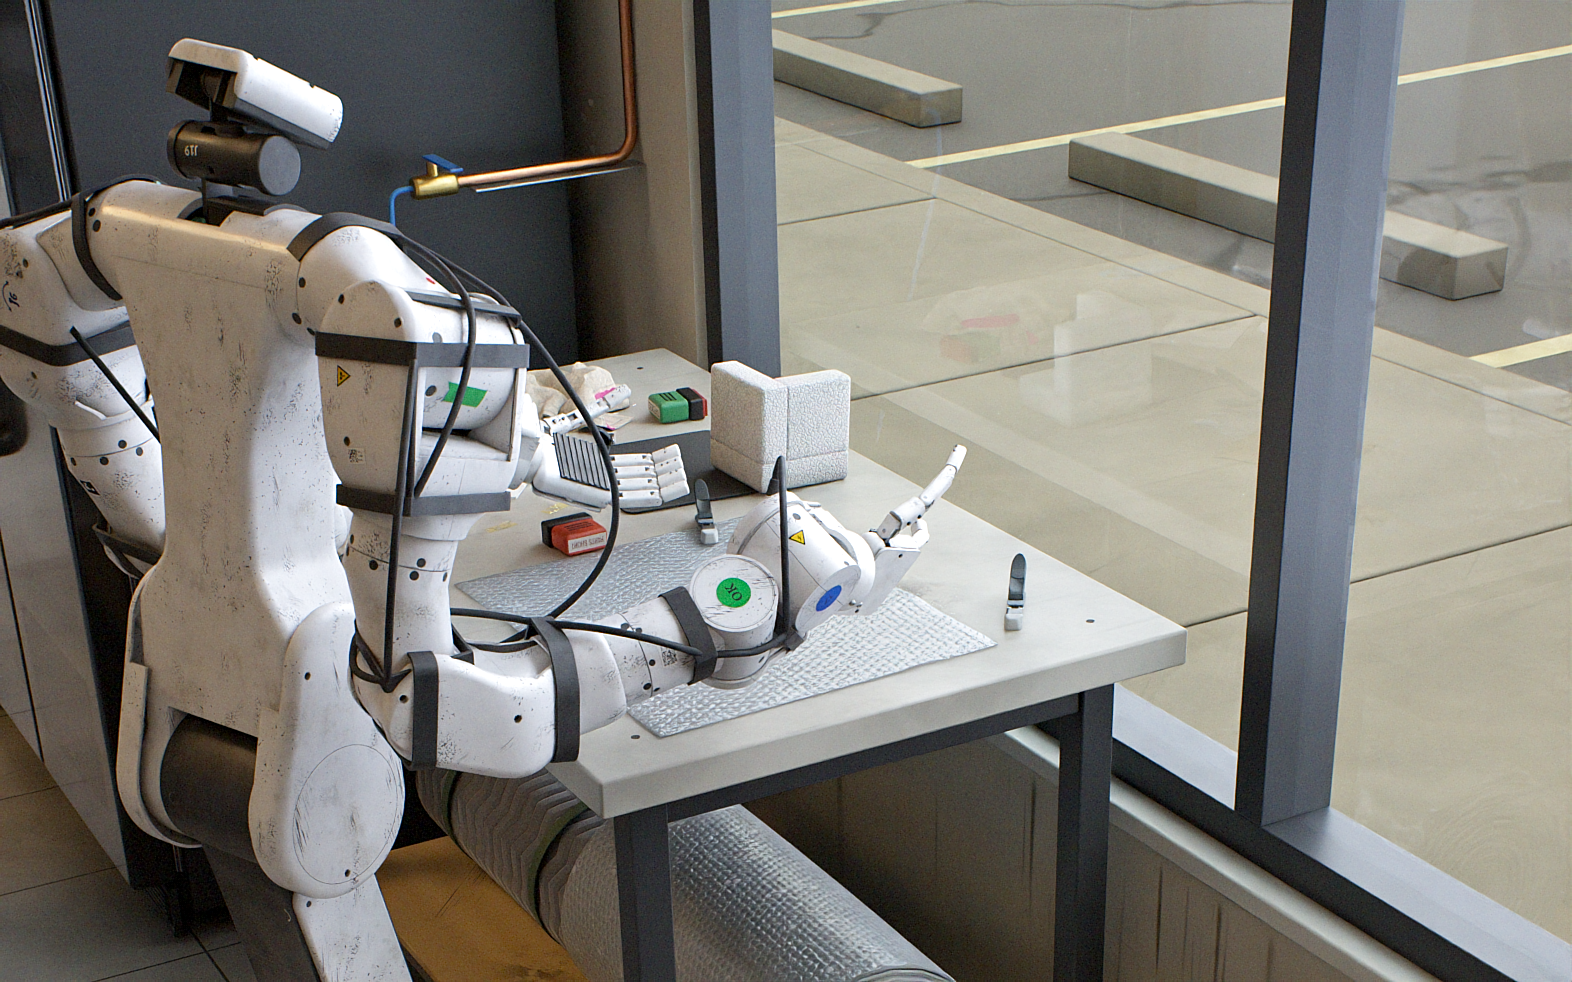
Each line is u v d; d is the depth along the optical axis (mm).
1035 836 2963
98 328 2250
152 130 3202
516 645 2160
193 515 2166
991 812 3041
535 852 3120
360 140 3331
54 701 3763
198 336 2097
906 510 2286
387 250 2018
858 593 2253
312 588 2181
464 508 2002
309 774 2186
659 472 2746
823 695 2411
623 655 2126
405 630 2027
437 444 1951
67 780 3834
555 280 3539
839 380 2884
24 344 2234
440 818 3385
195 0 3165
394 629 2025
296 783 2177
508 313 2005
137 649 2280
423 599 2022
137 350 2298
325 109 2055
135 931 3730
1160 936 2780
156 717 2278
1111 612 2565
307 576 2182
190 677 2232
